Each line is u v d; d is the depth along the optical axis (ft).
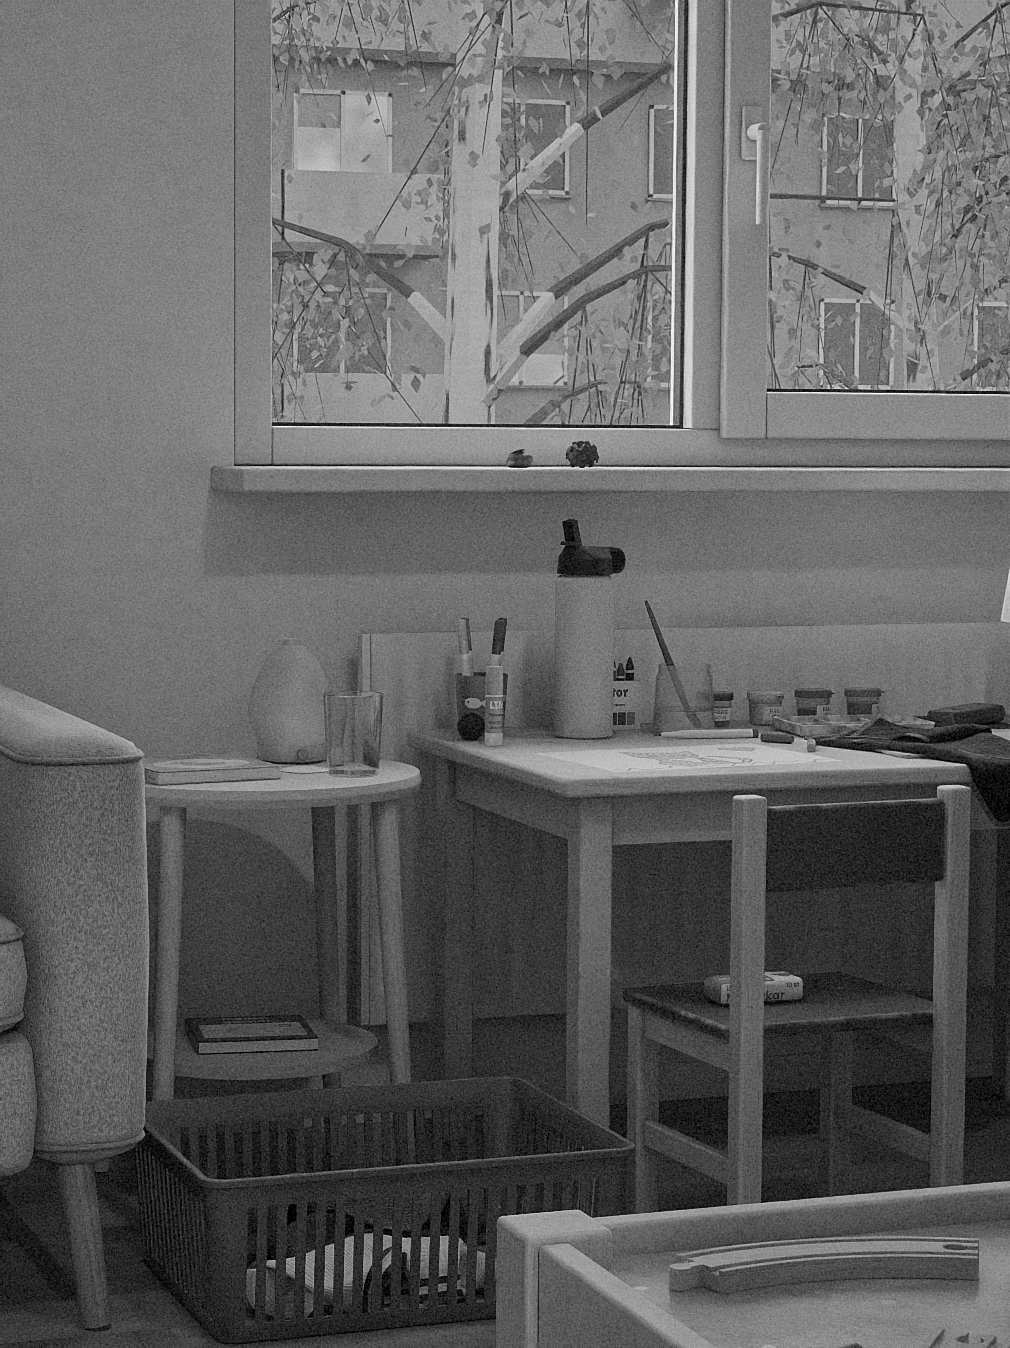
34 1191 11.906
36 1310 10.324
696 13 13.246
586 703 12.389
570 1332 5.186
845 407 13.552
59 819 9.824
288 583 12.814
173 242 12.531
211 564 12.694
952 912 10.614
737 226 13.306
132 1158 12.447
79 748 9.860
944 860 10.614
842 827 10.437
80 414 12.456
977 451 13.876
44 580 12.460
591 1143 10.691
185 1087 12.835
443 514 13.025
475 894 13.015
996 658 13.784
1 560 12.393
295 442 12.776
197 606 12.688
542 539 13.188
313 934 12.975
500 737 12.144
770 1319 5.095
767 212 13.187
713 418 13.417
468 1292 10.210
